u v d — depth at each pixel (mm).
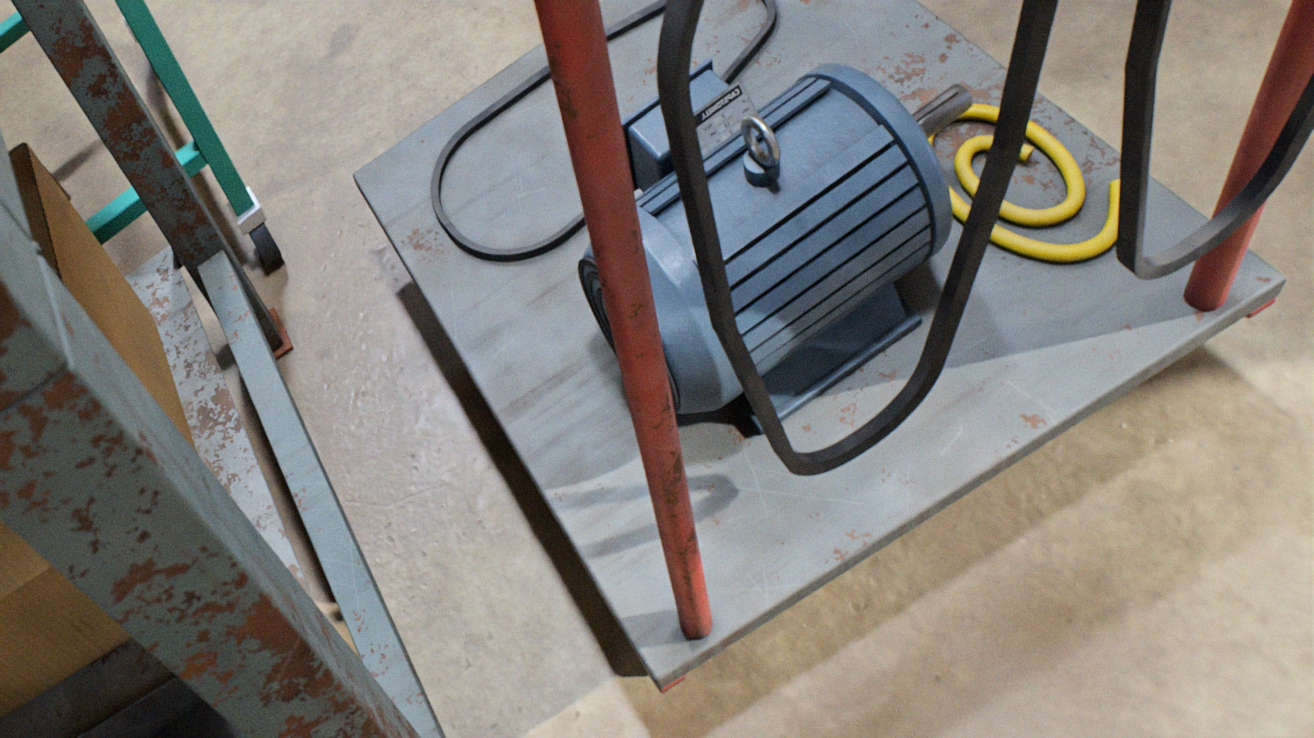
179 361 1148
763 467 903
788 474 892
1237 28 1062
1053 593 894
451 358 1242
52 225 942
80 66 1014
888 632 928
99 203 1628
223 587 421
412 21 1547
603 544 926
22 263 328
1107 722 838
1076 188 900
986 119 968
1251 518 865
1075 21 1135
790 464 641
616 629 1021
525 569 1085
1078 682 858
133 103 1058
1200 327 822
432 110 1445
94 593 394
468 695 1046
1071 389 837
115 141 1077
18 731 1004
